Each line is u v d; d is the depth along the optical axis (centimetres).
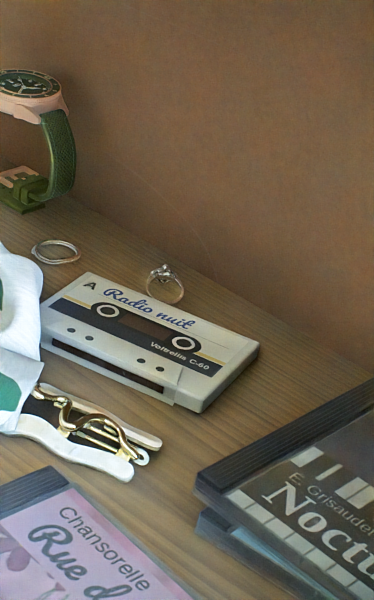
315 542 47.2
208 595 46.7
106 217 70.8
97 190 70.6
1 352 54.7
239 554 48.5
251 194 63.0
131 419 55.2
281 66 59.3
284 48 58.9
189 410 56.4
